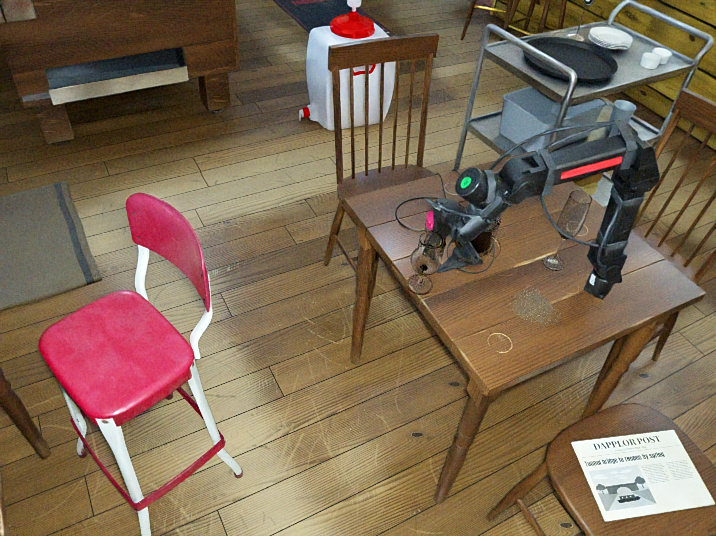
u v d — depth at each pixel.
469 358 1.248
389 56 1.945
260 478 1.775
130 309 1.436
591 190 2.592
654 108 3.650
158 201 1.294
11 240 2.439
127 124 3.157
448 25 4.473
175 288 2.315
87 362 1.316
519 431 1.953
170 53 2.953
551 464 1.385
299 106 3.414
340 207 2.209
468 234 1.164
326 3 4.623
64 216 2.565
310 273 2.426
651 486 1.352
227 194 2.770
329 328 2.221
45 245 2.431
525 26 4.094
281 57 3.870
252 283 2.363
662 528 1.286
